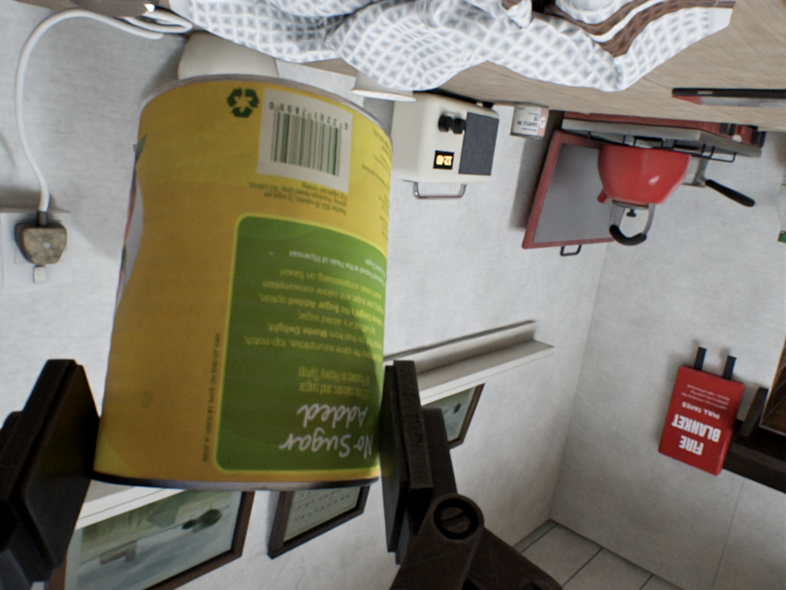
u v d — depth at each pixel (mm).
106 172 784
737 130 1386
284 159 155
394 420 144
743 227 1732
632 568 2026
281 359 145
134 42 769
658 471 1964
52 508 132
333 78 1011
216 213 149
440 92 1104
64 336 797
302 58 441
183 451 138
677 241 1852
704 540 1893
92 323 820
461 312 1469
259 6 425
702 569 1906
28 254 688
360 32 389
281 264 149
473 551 122
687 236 1832
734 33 387
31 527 125
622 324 1991
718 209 1769
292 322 148
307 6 398
